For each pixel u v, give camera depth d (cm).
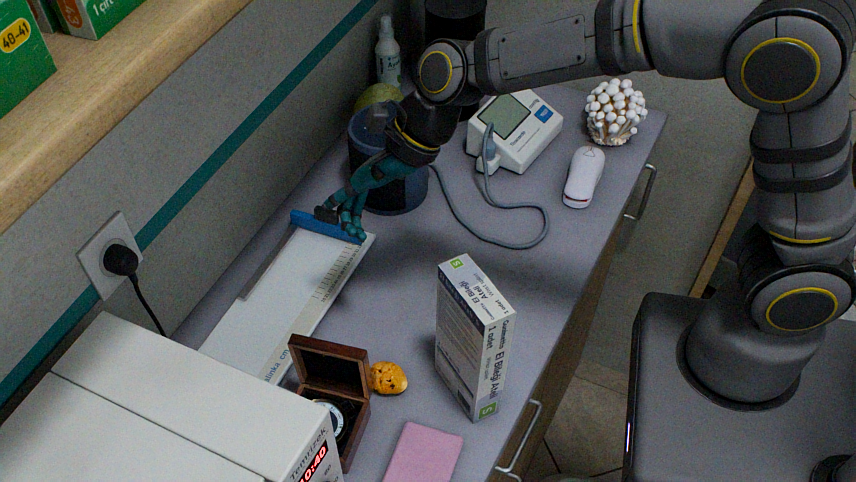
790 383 78.5
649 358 85.8
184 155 92.7
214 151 97.8
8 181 43.5
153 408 71.8
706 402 81.8
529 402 105.0
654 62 56.7
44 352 84.6
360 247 109.5
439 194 115.7
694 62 55.0
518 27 63.5
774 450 77.7
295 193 119.5
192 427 70.1
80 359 76.2
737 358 75.8
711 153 124.5
